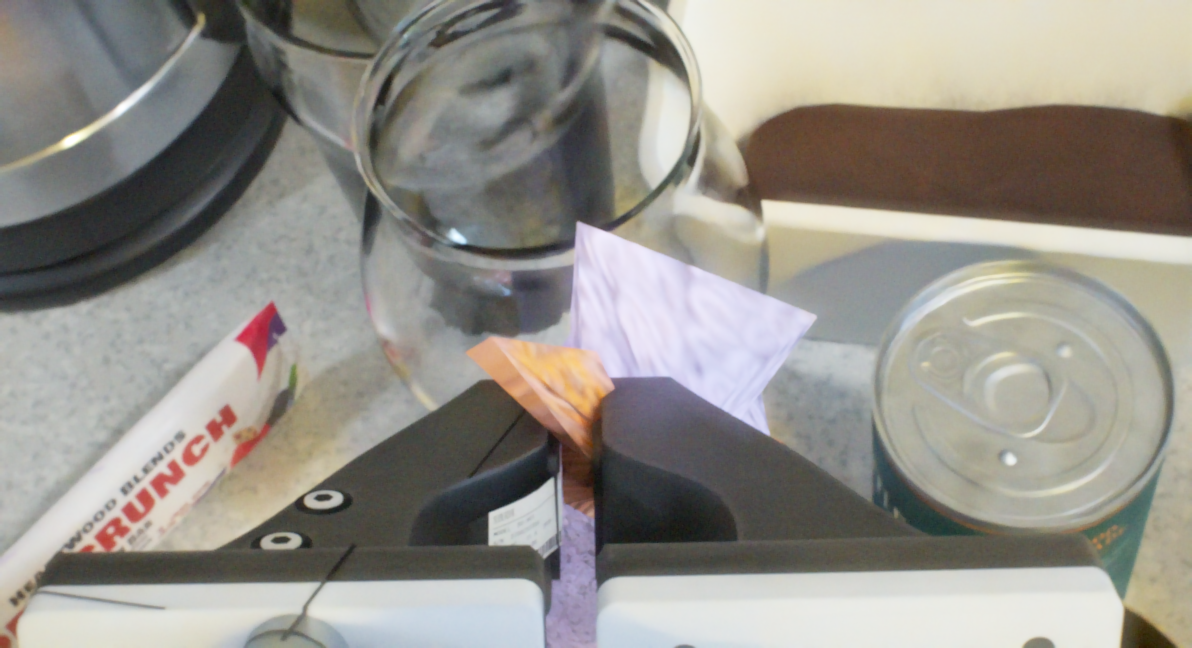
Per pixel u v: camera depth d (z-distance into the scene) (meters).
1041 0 0.519
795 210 0.486
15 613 0.511
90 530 0.519
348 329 0.583
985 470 0.427
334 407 0.570
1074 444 0.427
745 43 0.552
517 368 0.213
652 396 0.226
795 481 0.202
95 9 0.522
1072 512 0.419
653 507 0.208
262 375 0.543
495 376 0.214
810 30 0.545
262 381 0.544
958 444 0.431
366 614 0.159
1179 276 0.484
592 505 0.241
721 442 0.213
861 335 0.550
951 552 0.165
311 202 0.608
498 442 0.213
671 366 0.237
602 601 0.160
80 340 0.593
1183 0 0.509
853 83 0.559
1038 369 0.438
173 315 0.593
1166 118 0.540
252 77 0.593
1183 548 0.515
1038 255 0.487
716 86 0.554
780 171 0.554
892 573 0.162
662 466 0.206
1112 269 0.487
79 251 0.579
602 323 0.235
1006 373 0.439
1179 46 0.522
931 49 0.542
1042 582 0.160
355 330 0.582
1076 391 0.434
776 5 0.540
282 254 0.599
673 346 0.238
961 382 0.438
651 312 0.238
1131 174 0.527
